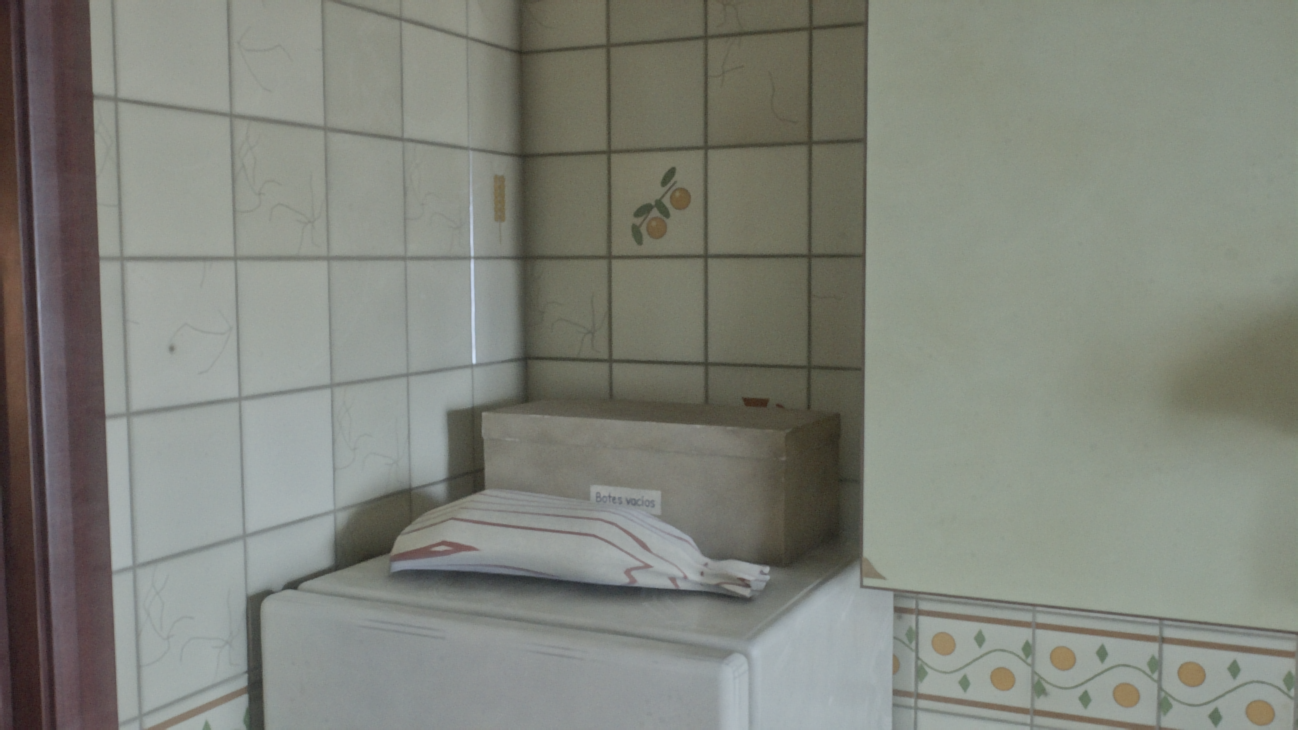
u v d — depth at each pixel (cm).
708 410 165.6
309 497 144.7
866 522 134.0
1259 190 115.6
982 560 129.1
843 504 168.4
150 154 122.1
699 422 152.8
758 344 171.8
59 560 113.7
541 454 159.3
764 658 117.8
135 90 120.2
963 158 126.8
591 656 116.7
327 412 147.1
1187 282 118.8
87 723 116.7
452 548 136.3
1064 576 125.7
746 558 147.3
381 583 138.5
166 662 125.9
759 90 169.0
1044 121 123.2
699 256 174.7
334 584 138.2
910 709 166.8
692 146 173.9
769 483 145.3
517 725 120.7
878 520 133.4
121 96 118.7
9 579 114.3
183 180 126.0
